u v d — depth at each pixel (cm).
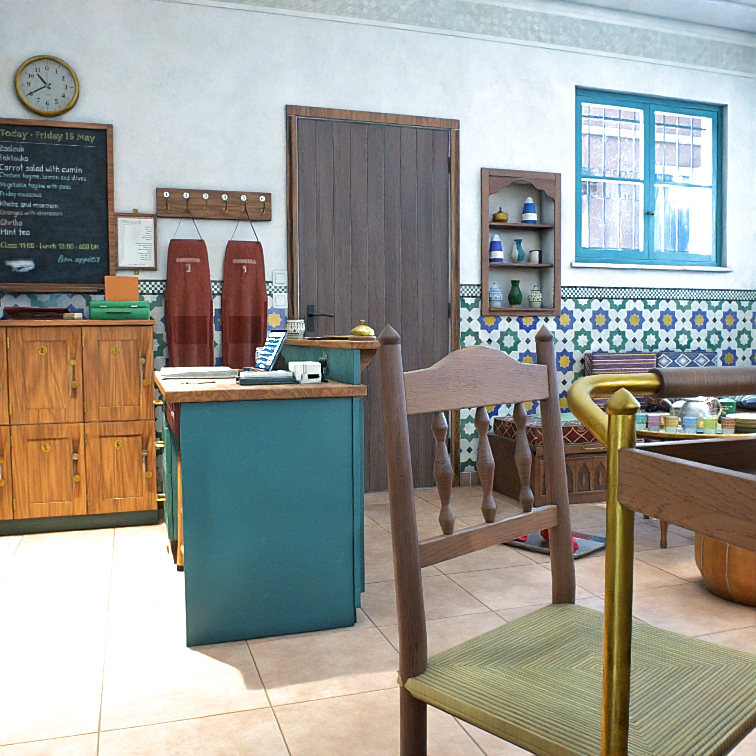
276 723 176.2
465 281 445.8
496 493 430.7
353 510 233.3
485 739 168.5
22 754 161.9
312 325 418.3
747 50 501.0
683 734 86.4
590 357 465.0
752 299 513.4
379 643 222.5
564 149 461.5
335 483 231.2
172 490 298.9
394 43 424.0
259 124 403.2
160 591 268.4
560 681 101.5
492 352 120.7
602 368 464.7
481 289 448.6
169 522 298.5
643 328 486.5
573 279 468.5
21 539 337.4
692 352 486.9
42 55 364.2
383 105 424.1
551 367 130.9
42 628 233.5
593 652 110.9
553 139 458.8
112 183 379.6
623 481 56.0
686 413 335.1
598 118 491.3
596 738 86.0
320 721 177.2
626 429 56.3
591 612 125.6
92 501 349.8
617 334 480.5
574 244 467.4
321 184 415.8
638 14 473.0
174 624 237.6
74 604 254.8
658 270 488.0
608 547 57.5
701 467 48.2
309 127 411.9
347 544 233.5
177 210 390.3
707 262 506.1
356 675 201.5
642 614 242.8
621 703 57.6
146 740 168.4
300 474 227.6
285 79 406.1
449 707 98.6
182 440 216.2
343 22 414.2
